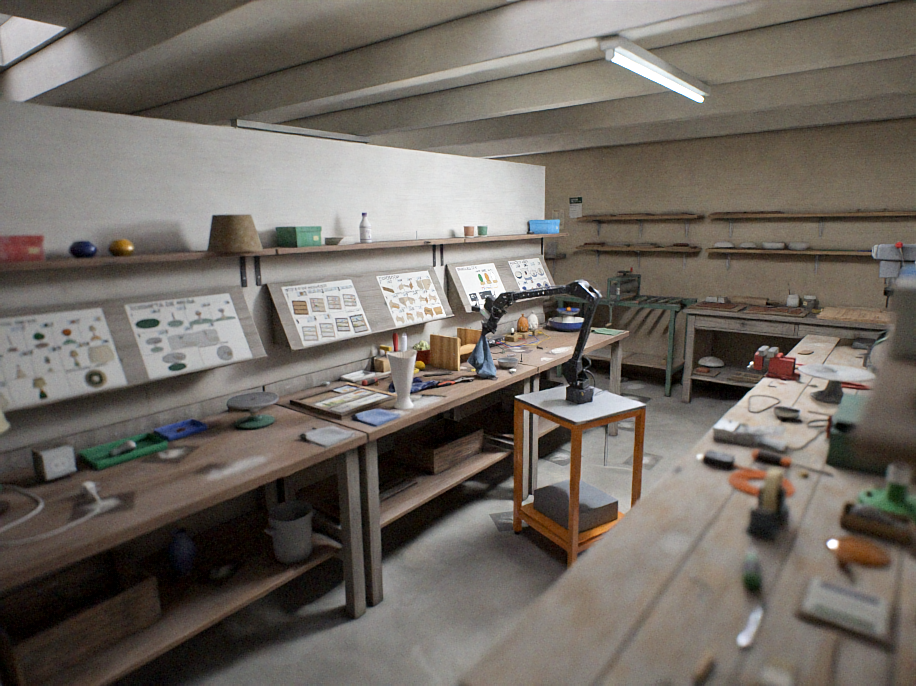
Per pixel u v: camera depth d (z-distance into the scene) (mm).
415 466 3107
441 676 2074
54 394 1887
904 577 1142
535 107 3713
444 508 3284
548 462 3884
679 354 5735
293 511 2365
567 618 1040
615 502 2819
